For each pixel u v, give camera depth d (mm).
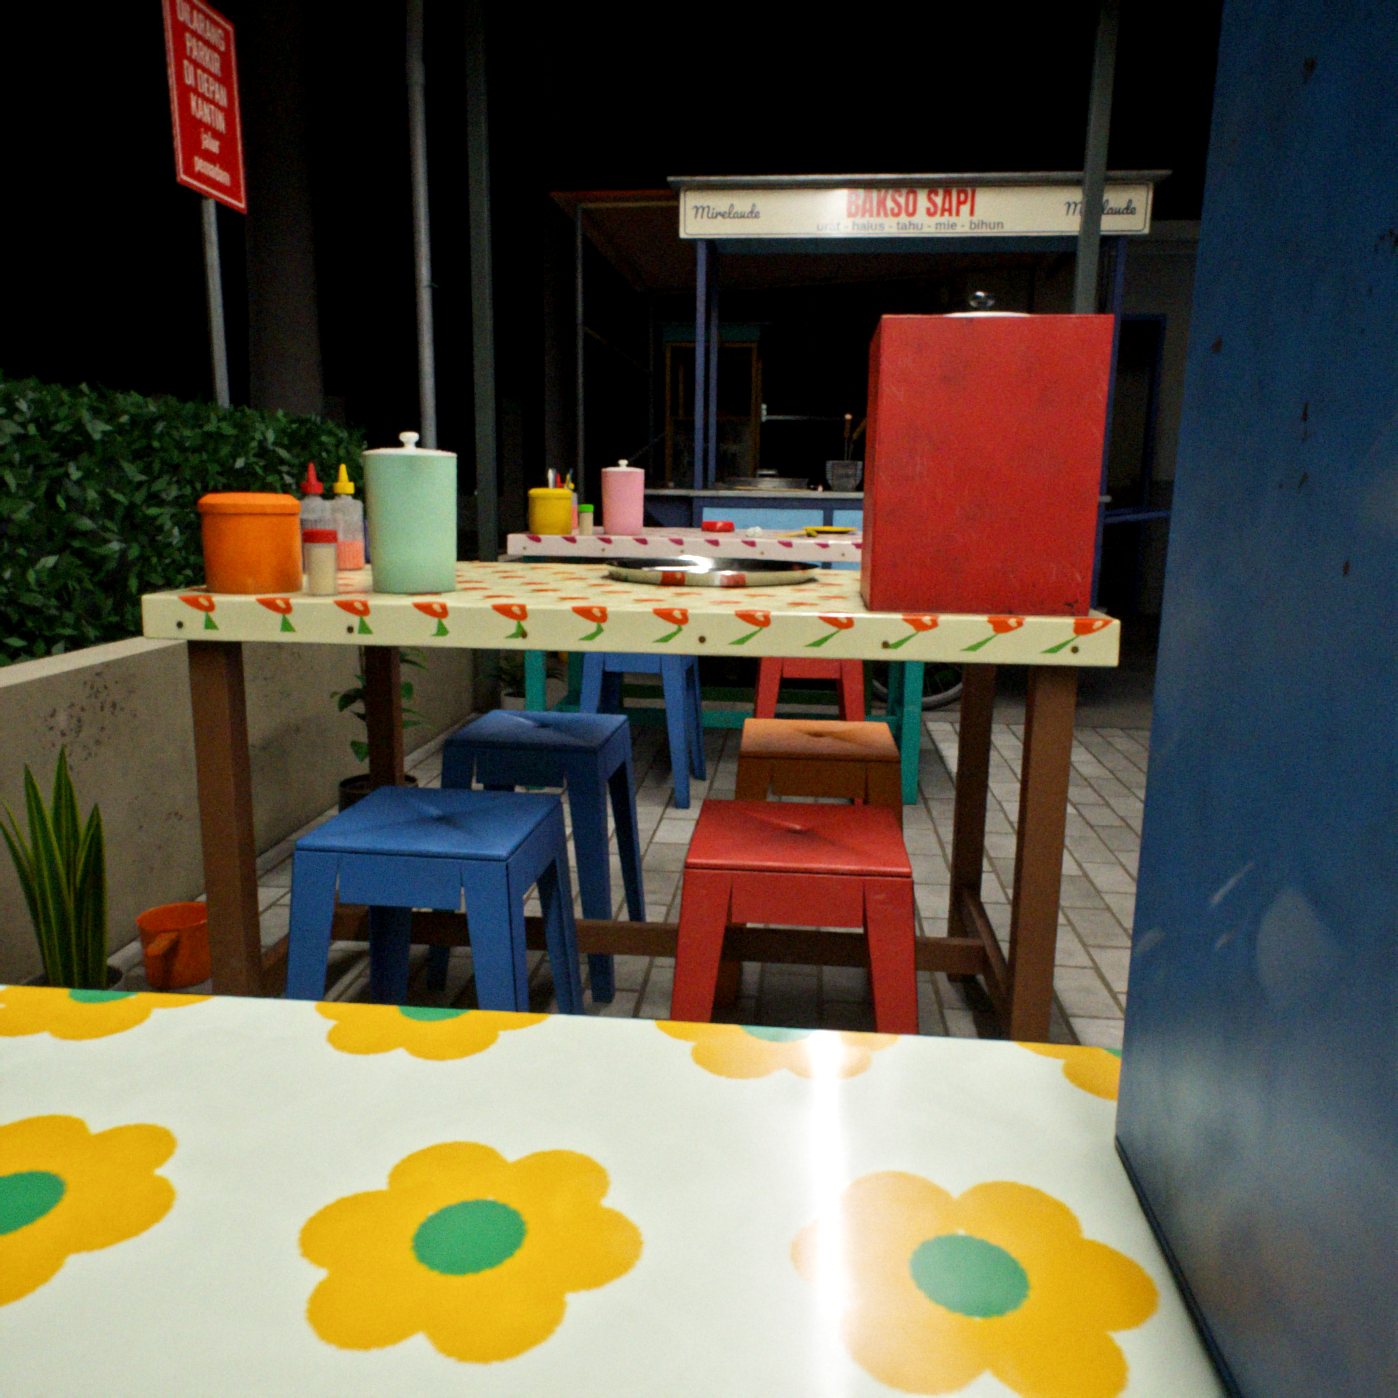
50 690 1942
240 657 1507
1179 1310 214
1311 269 176
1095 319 1285
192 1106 277
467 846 1380
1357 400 159
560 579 1755
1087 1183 251
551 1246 228
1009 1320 210
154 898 2274
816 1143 265
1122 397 9805
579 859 1937
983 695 1962
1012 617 1334
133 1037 310
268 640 1418
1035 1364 200
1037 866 1418
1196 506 223
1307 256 177
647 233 6089
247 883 1547
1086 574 1339
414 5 3962
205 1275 219
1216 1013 204
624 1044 309
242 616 1415
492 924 1370
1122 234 4156
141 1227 233
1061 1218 239
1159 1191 233
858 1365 199
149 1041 308
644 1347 202
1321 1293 162
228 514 1433
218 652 1465
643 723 3548
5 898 1852
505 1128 269
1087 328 1287
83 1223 234
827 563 4501
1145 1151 242
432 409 4236
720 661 4918
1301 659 174
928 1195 246
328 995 1979
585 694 3134
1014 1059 305
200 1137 264
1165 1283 221
